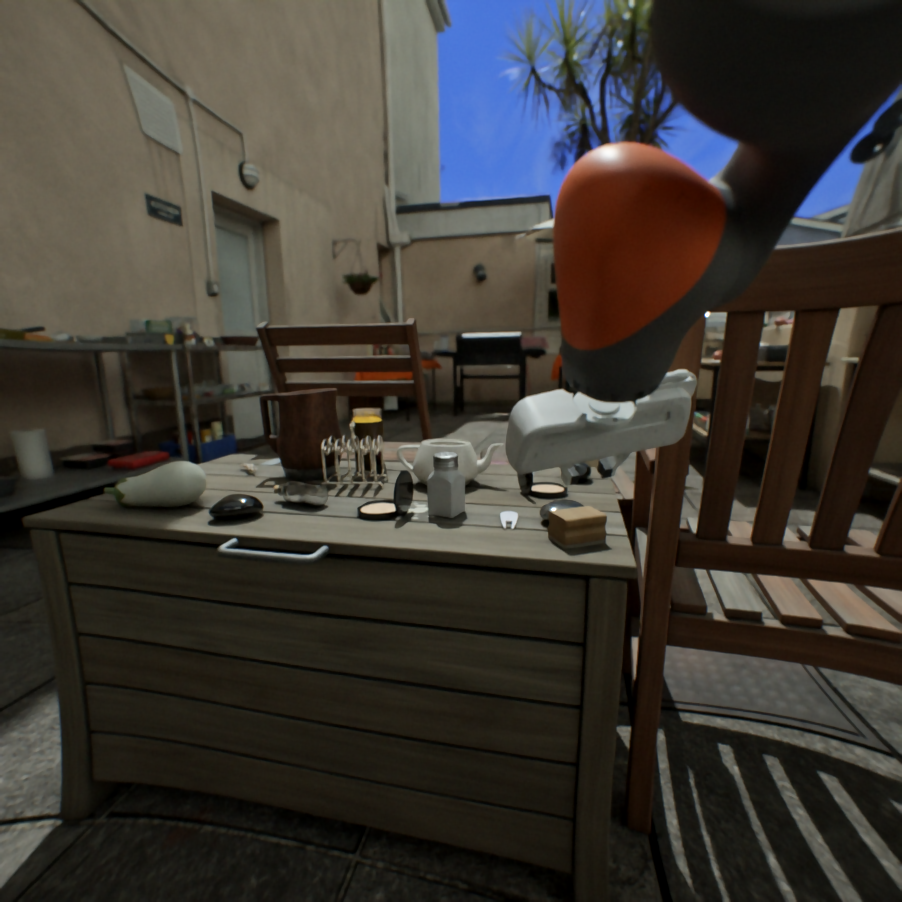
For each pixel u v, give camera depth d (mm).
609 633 611
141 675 823
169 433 3513
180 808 893
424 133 8956
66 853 868
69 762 887
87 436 2898
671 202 330
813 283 536
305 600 712
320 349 5569
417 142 8592
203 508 844
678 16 239
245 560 722
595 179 345
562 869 708
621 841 814
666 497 681
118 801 925
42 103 2772
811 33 221
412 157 8369
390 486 956
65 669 849
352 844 814
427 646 682
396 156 7639
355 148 6232
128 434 3176
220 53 3924
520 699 673
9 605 1650
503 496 878
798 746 1013
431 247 7451
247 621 745
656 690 776
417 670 694
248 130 4207
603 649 617
